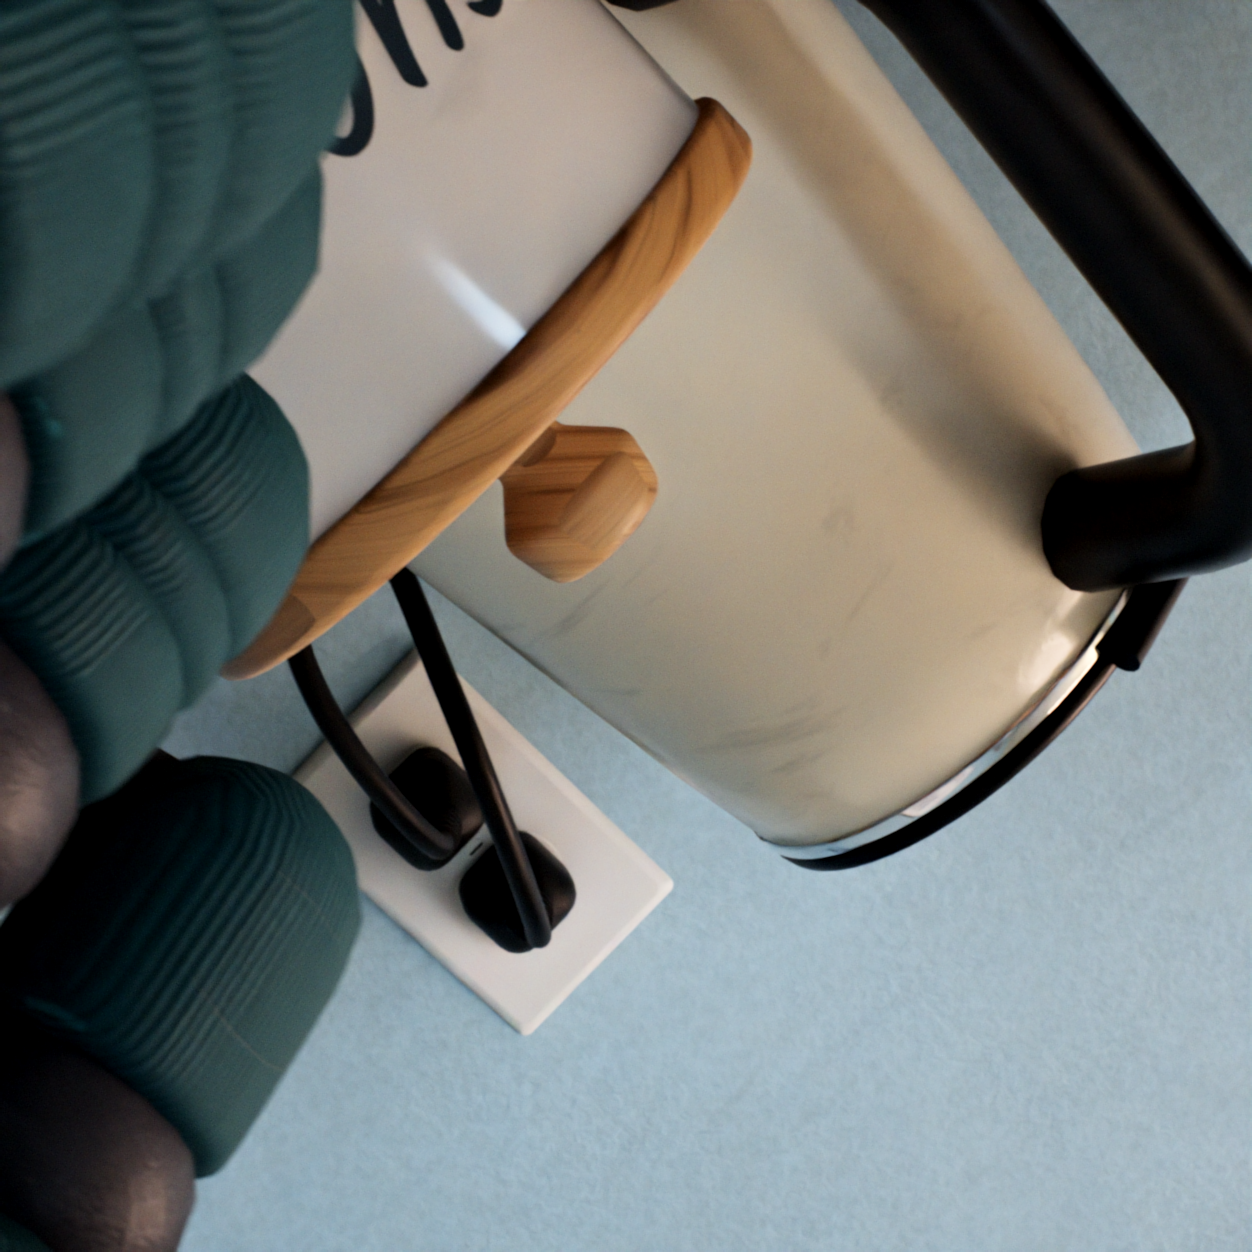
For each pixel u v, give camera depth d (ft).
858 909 2.233
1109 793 2.263
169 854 0.292
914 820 1.345
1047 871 2.266
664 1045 2.221
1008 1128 2.315
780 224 1.199
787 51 1.219
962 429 1.262
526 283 0.676
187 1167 0.281
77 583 0.251
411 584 1.791
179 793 0.301
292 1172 2.172
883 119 1.276
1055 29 1.033
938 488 1.257
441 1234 2.214
